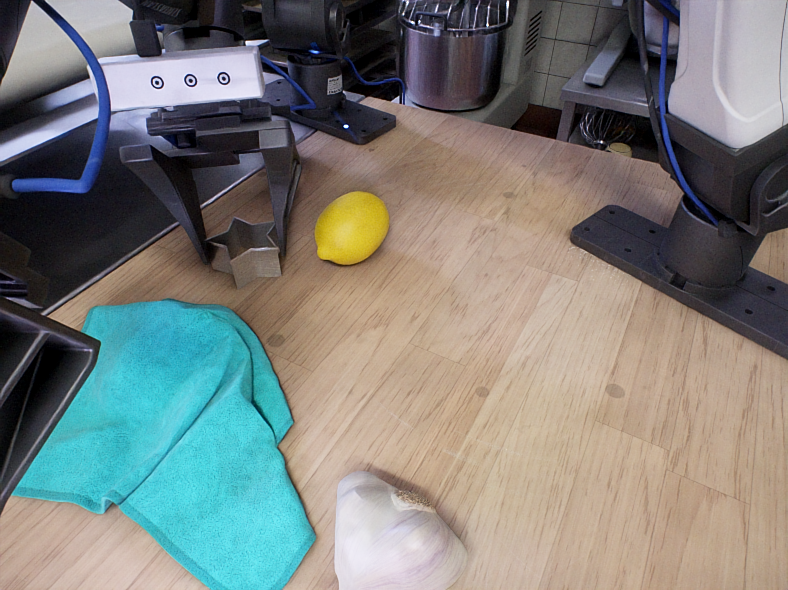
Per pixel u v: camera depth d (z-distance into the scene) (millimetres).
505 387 365
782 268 458
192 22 355
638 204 530
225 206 526
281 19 563
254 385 354
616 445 333
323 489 312
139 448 328
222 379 339
